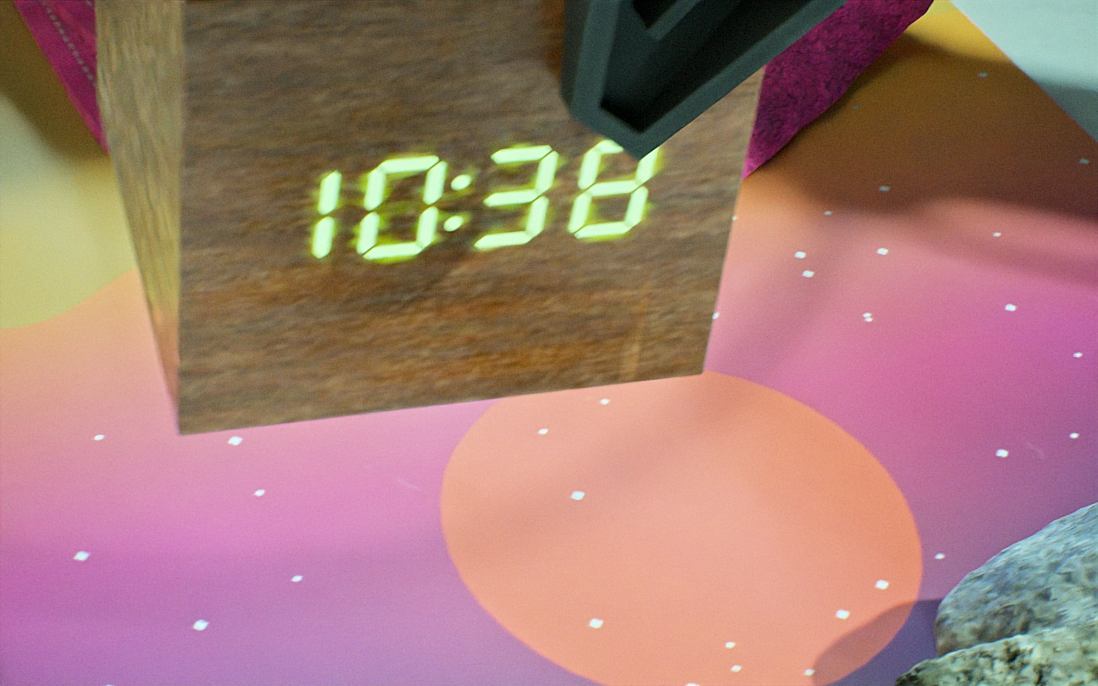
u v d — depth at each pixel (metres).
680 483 0.459
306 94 0.281
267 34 0.274
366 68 0.281
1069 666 0.384
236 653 0.414
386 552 0.437
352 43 0.278
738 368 0.486
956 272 0.518
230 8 0.271
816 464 0.468
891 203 0.534
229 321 0.301
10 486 0.438
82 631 0.414
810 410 0.479
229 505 0.441
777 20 0.277
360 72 0.281
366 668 0.415
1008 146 0.556
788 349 0.492
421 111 0.287
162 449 0.449
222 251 0.293
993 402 0.488
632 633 0.429
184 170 0.284
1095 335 0.508
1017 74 0.579
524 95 0.290
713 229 0.312
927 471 0.470
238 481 0.445
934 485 0.467
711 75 0.282
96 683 0.406
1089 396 0.493
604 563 0.441
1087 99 0.582
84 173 0.508
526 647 0.423
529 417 0.468
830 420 0.478
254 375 0.308
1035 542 0.415
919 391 0.488
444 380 0.317
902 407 0.483
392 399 0.317
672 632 0.430
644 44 0.284
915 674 0.389
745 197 0.529
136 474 0.444
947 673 0.387
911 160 0.547
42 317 0.473
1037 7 0.611
